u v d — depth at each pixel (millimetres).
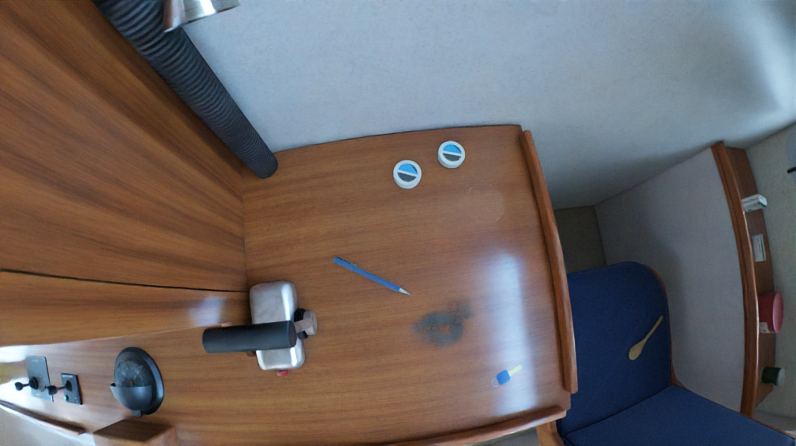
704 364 757
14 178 113
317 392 509
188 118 368
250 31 279
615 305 851
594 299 873
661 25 249
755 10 125
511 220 545
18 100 105
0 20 63
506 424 478
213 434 497
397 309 527
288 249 544
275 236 548
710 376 715
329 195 557
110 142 218
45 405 495
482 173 559
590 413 791
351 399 506
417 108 501
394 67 388
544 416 467
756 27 152
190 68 258
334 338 522
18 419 1311
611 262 1395
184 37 229
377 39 330
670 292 977
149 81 271
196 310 353
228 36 277
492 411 498
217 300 414
